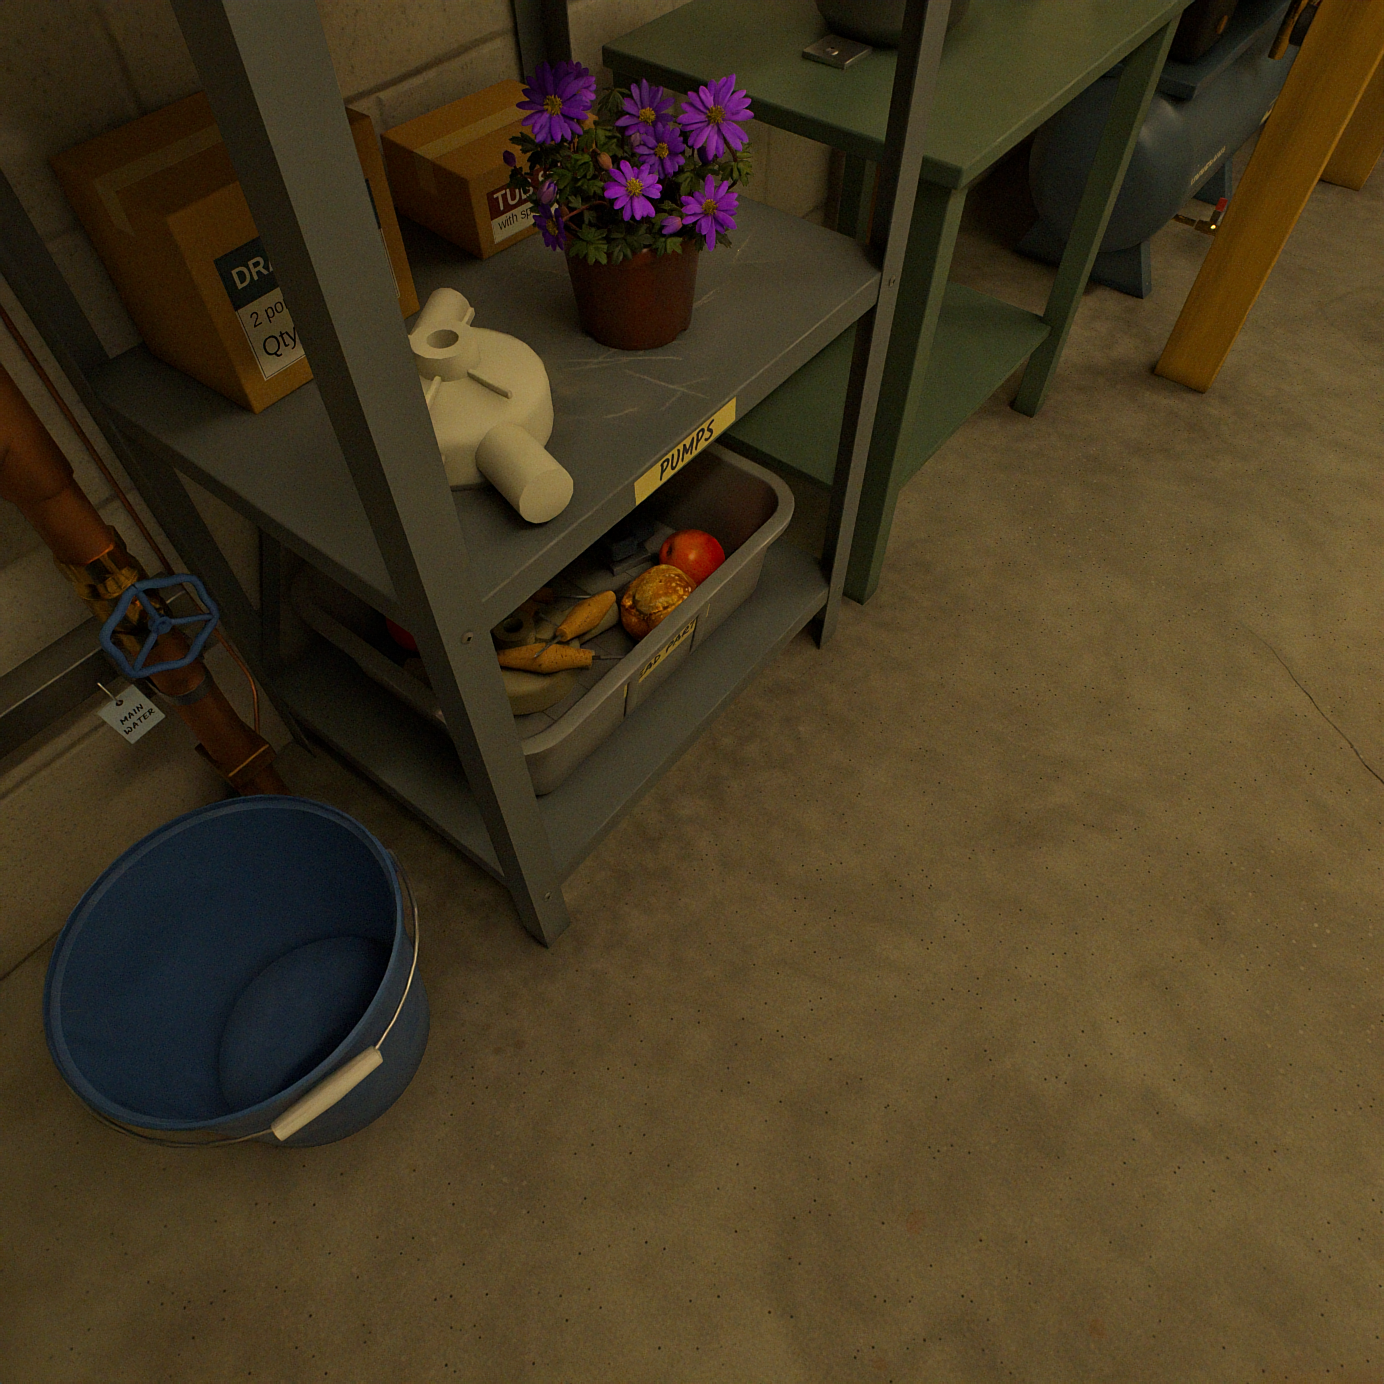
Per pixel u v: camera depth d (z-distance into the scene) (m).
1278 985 0.989
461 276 0.822
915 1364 0.803
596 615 1.019
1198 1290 0.833
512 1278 0.839
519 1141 0.904
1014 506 1.402
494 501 0.660
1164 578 1.319
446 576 0.563
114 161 0.633
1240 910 1.037
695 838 1.088
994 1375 0.798
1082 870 1.064
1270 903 1.041
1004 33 0.969
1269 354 1.614
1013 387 1.564
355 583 0.632
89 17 0.639
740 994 0.985
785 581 1.155
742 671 1.076
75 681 0.839
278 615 1.029
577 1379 0.797
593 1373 0.800
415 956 0.784
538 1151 0.899
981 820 1.101
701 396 0.727
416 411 0.478
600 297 0.722
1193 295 1.464
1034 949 1.012
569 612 1.062
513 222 0.836
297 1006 0.974
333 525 0.647
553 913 0.973
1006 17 0.993
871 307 0.893
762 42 0.958
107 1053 0.771
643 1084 0.933
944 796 1.120
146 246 0.635
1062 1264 0.845
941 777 1.135
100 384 0.737
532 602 1.025
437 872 1.065
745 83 0.904
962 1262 0.846
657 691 1.060
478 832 0.959
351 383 0.440
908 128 0.729
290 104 0.352
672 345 0.764
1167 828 1.095
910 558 1.342
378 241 0.411
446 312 0.722
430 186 0.821
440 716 0.872
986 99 0.883
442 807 0.976
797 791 1.124
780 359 0.759
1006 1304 0.827
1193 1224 0.862
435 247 0.849
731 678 1.071
